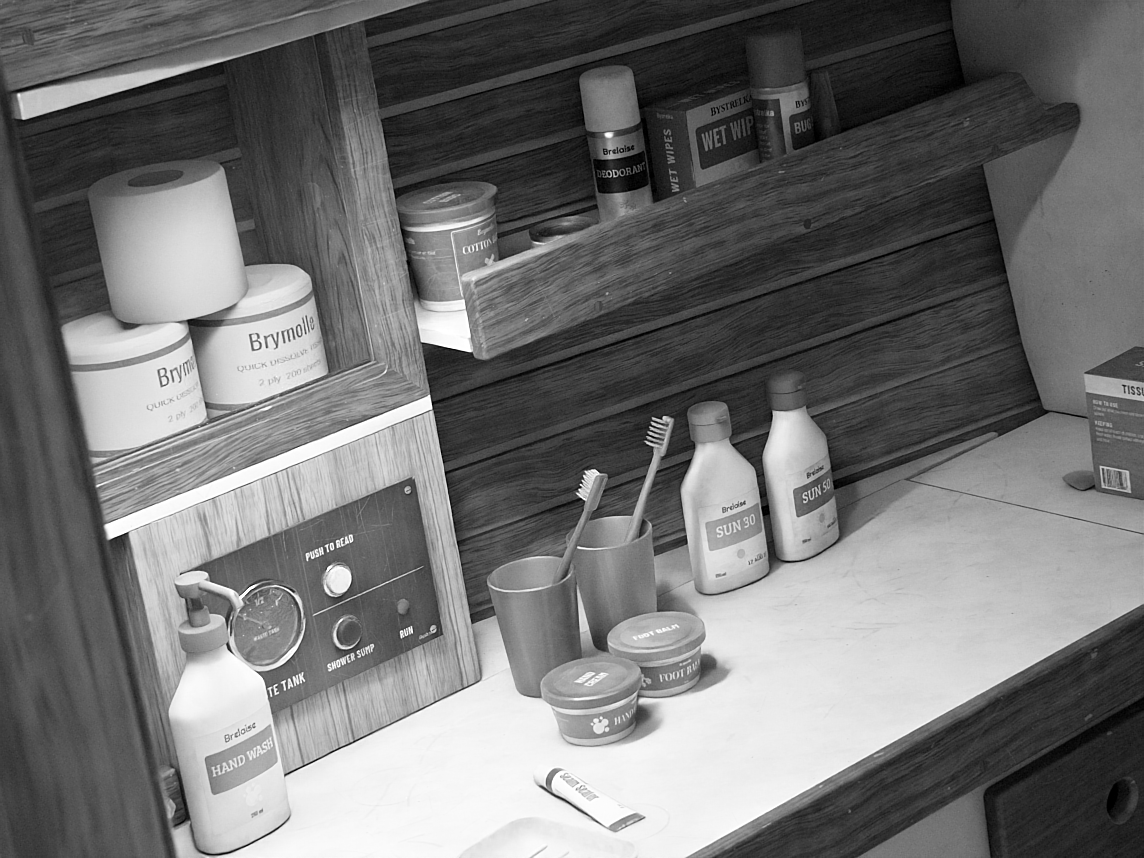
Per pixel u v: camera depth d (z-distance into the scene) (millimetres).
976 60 2617
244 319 2186
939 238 2645
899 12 2600
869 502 2537
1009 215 2648
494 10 2398
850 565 2406
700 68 2505
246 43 1836
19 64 1728
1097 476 2473
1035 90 2574
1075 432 2625
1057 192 2594
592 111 2335
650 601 2300
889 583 2357
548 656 2229
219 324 2190
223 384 2208
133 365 2127
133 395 2133
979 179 2660
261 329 2191
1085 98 2533
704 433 2352
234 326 2188
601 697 2124
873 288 2612
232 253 2170
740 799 2030
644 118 2490
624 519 2326
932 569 2372
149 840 788
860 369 2611
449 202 2214
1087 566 2329
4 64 1723
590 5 2436
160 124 2261
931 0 2615
